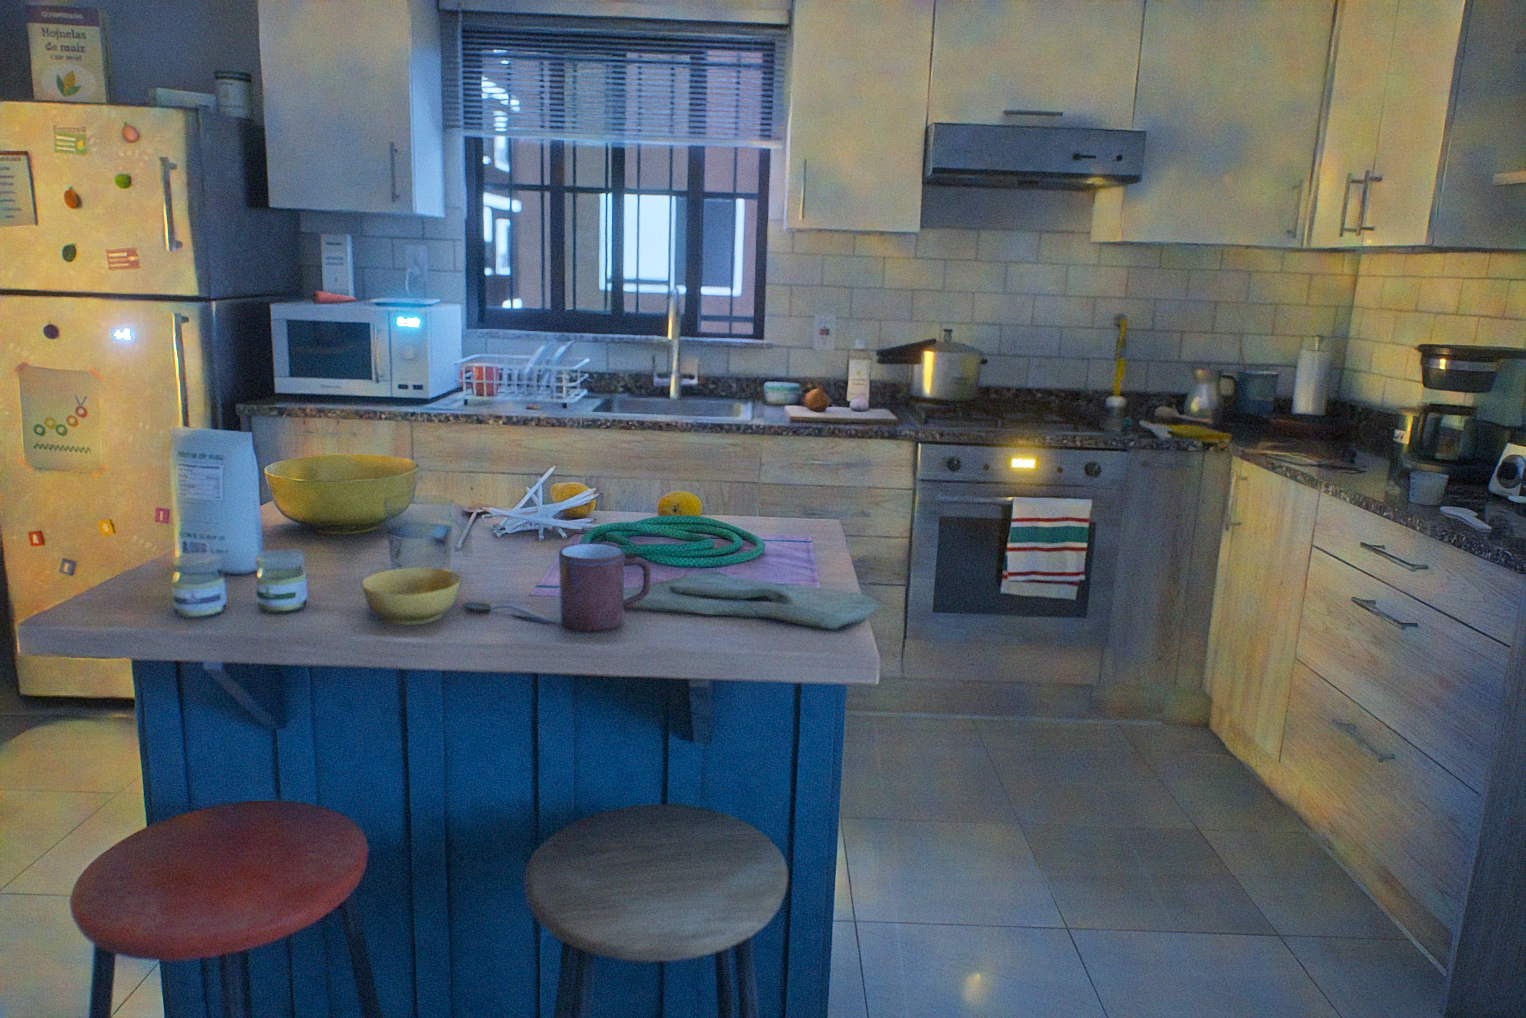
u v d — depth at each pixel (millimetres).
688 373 3736
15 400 3047
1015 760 3167
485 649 1335
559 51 3543
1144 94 3221
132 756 2979
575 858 1352
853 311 3691
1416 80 2785
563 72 3486
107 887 1253
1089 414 3417
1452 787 2148
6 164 2904
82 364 3026
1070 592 3210
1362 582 2491
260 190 3314
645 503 3229
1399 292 3420
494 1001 1669
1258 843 2752
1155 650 3333
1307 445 3150
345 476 1941
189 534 1551
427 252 3645
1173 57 3199
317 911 1247
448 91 3488
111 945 1176
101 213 2939
